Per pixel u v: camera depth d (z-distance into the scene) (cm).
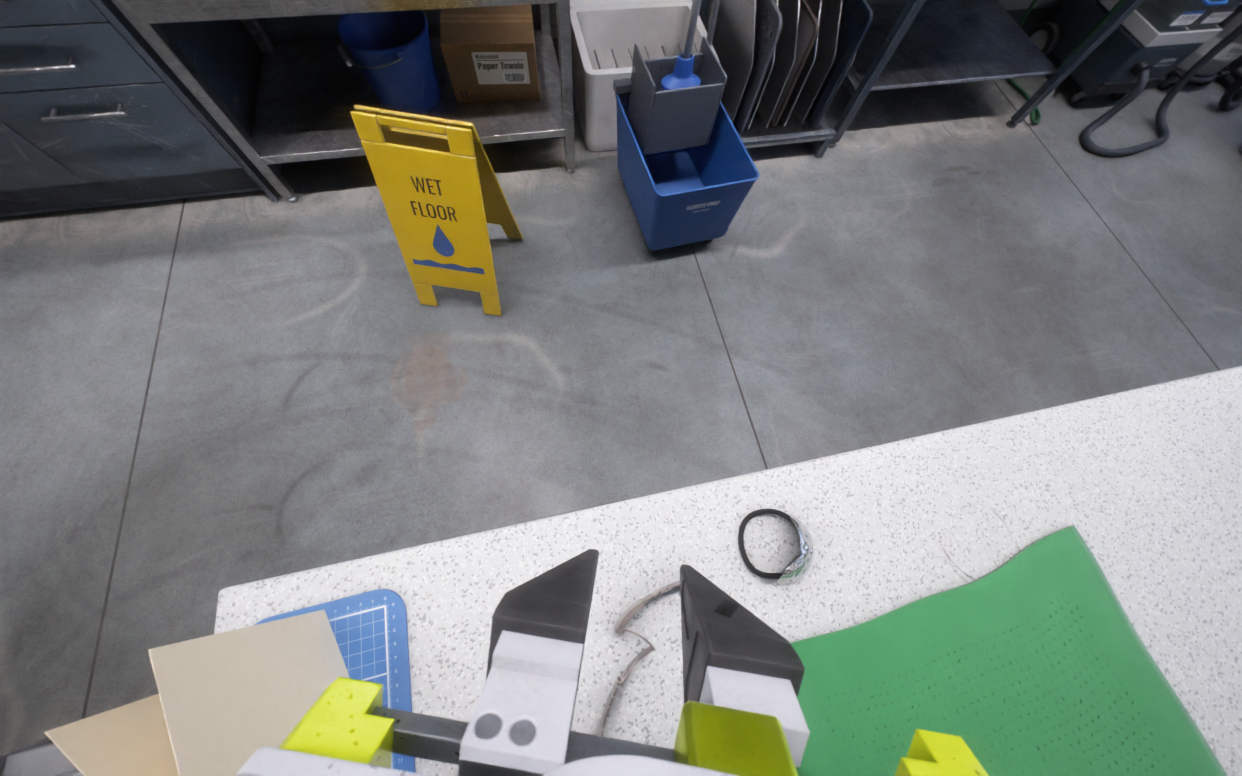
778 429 138.5
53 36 104.9
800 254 166.0
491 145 176.7
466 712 34.8
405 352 140.0
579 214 166.2
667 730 35.2
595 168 175.7
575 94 181.6
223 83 139.7
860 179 183.4
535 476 127.8
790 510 42.5
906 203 179.9
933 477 44.8
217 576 112.8
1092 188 190.8
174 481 120.8
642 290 155.0
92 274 143.1
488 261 128.6
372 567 38.2
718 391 142.1
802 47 151.7
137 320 138.0
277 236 153.4
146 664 104.9
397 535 119.4
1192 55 208.9
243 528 117.5
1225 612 41.6
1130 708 37.6
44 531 114.1
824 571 40.6
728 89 169.6
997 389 149.3
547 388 138.5
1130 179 194.7
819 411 141.8
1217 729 37.8
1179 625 40.9
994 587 40.6
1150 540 43.8
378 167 108.7
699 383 142.7
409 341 141.5
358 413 131.4
